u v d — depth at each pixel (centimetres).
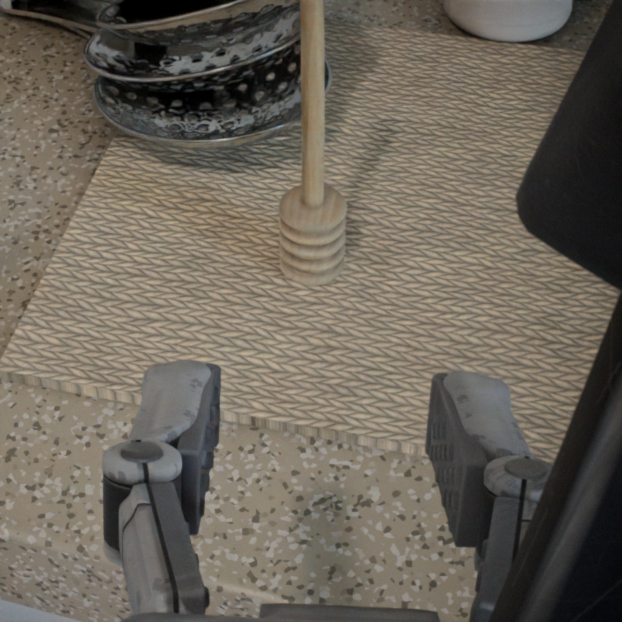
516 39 47.0
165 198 42.6
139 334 38.4
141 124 44.4
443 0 48.8
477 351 36.8
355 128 44.3
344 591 32.2
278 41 43.5
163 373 21.7
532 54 46.6
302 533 33.5
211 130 44.3
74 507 34.7
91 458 35.8
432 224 40.6
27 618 43.2
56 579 35.2
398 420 35.3
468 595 31.7
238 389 36.6
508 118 44.1
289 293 39.1
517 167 42.2
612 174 6.9
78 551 33.8
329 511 33.9
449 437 20.2
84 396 37.5
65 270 40.6
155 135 43.7
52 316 39.2
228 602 32.9
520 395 35.5
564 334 36.9
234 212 41.8
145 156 44.2
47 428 36.7
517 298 38.1
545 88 45.1
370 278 39.2
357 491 34.3
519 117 44.1
